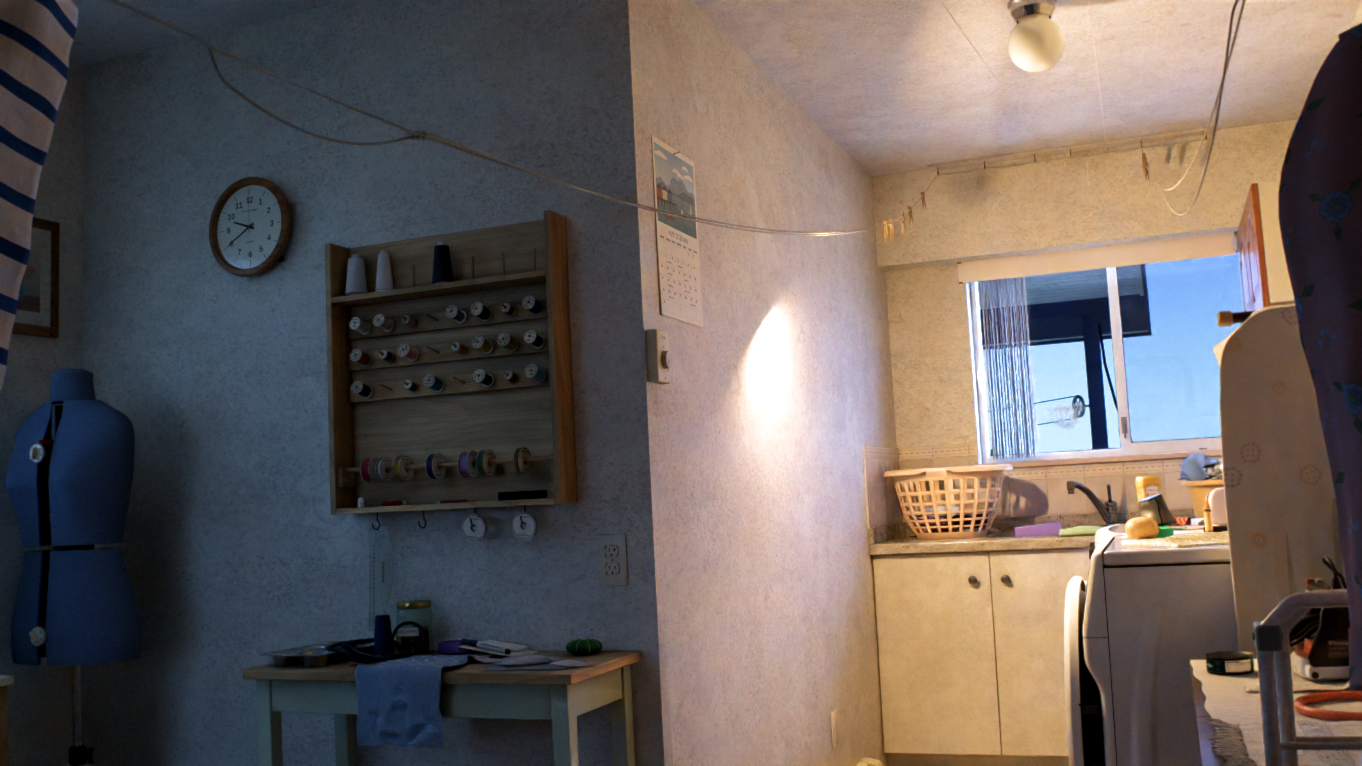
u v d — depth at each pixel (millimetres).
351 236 3091
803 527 3843
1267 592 2509
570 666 2471
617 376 2794
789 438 3779
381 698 2546
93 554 2941
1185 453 4815
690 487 2969
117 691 3273
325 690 2639
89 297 3409
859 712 4313
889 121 4456
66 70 1203
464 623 2894
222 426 3200
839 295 4528
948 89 4121
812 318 4146
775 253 3802
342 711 2619
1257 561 2526
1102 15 3506
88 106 3465
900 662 4592
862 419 4709
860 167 5050
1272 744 1172
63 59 1201
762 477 3498
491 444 2893
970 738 4478
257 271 3146
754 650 3312
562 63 2904
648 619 2725
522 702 2464
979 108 4347
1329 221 1006
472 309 2867
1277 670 1201
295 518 3093
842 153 4767
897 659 4597
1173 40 3732
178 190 3314
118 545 3305
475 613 2885
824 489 4111
